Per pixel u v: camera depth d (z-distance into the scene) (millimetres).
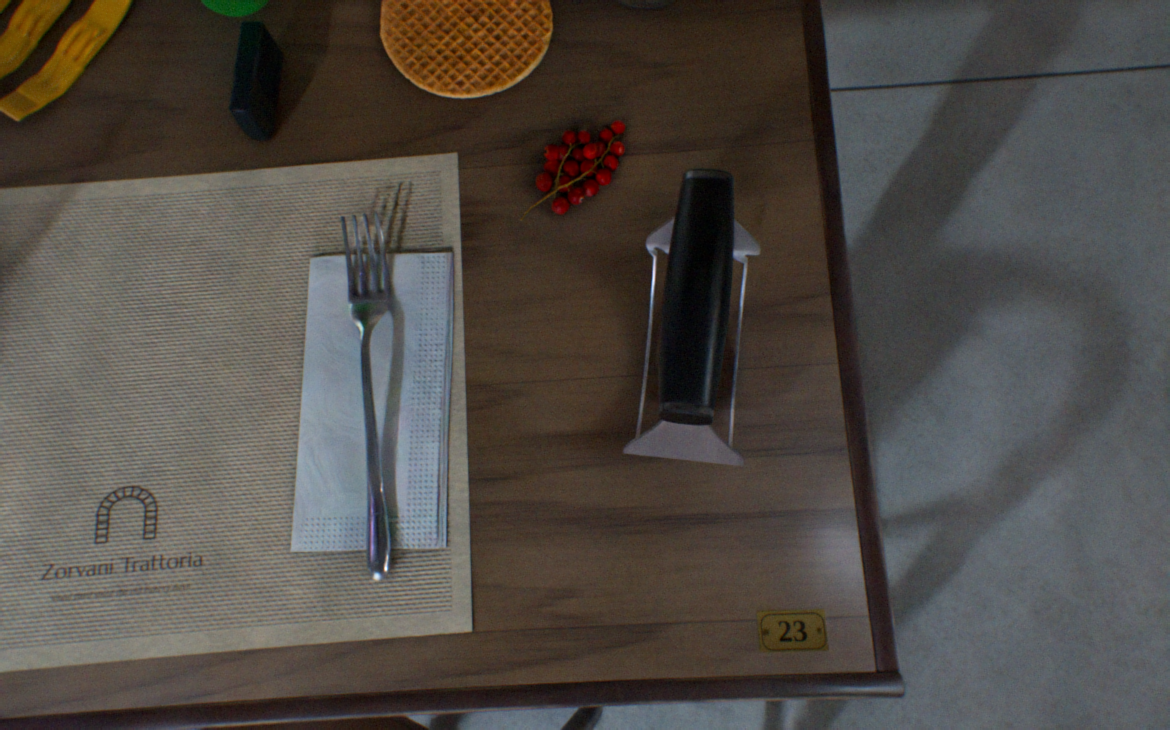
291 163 661
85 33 688
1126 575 1271
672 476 590
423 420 606
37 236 661
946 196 1411
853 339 602
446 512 594
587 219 635
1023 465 1312
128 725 580
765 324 609
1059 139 1418
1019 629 1264
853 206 1418
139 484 615
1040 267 1375
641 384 605
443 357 616
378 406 611
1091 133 1416
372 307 622
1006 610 1271
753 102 646
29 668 592
